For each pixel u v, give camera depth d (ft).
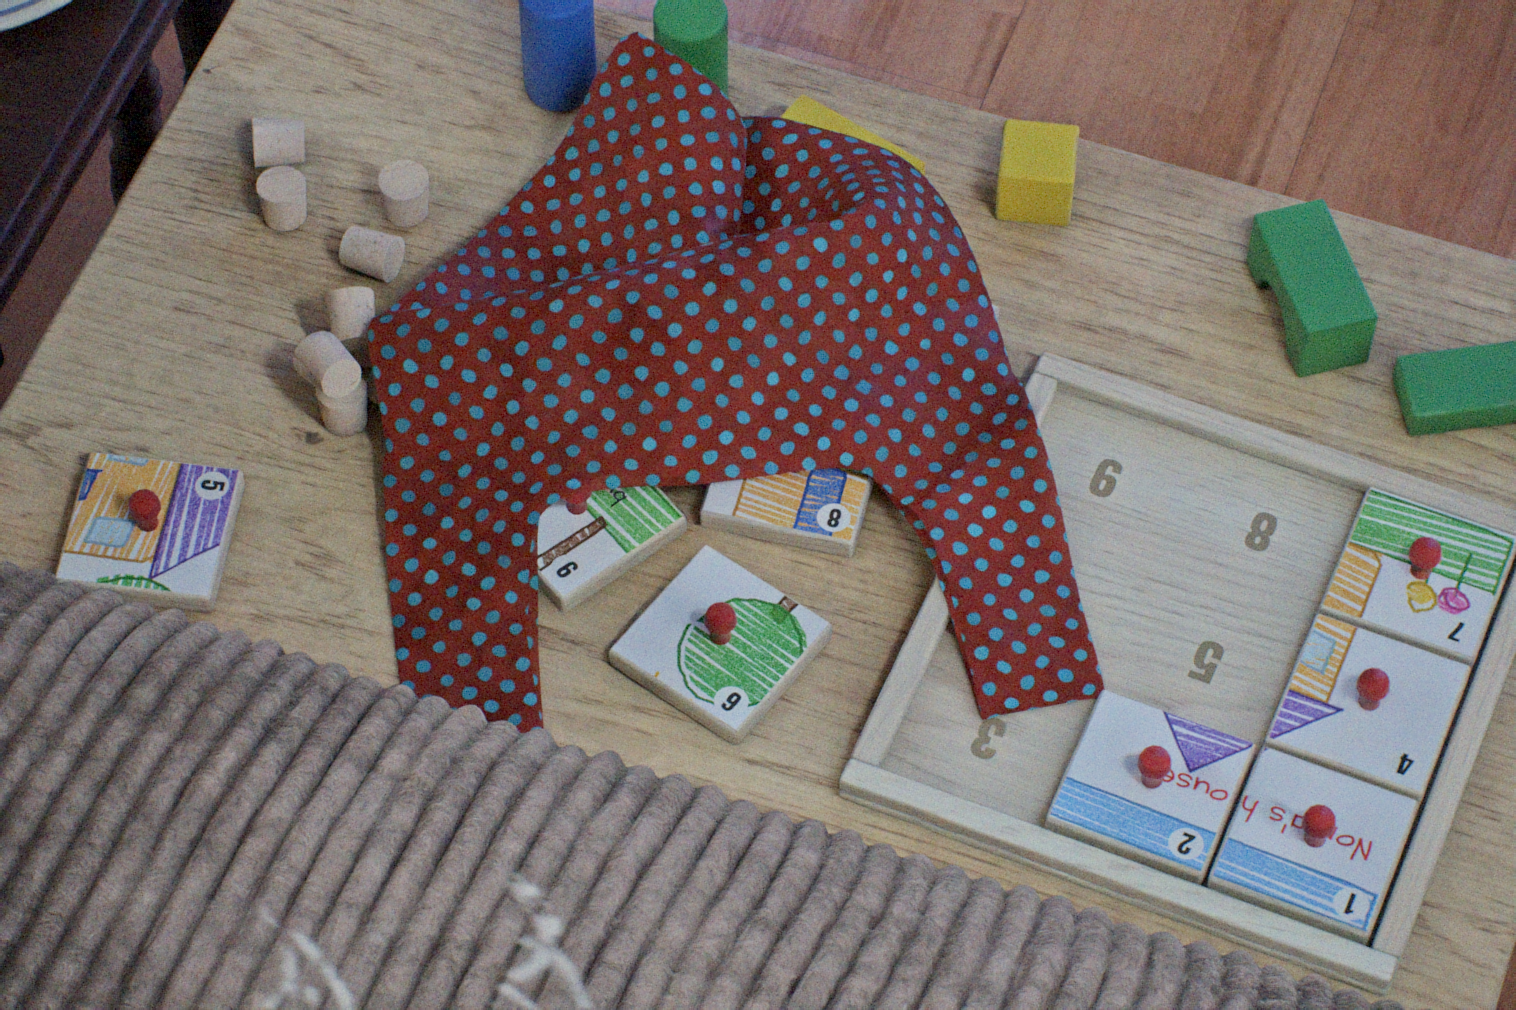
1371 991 5.098
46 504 5.513
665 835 4.669
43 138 5.848
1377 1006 4.628
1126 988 4.551
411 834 4.637
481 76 5.937
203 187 5.820
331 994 4.507
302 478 5.538
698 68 5.749
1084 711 5.313
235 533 5.487
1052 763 5.269
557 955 4.515
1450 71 8.071
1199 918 5.127
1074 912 4.698
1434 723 5.258
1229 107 8.017
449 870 4.585
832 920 4.597
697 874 4.613
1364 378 5.639
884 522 5.501
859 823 5.240
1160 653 5.363
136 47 5.981
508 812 4.668
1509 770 5.288
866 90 5.925
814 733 5.315
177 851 4.596
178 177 5.830
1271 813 5.182
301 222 5.776
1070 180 5.697
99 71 5.921
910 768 5.264
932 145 5.868
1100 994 4.550
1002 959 4.563
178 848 4.597
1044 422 5.571
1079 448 5.547
